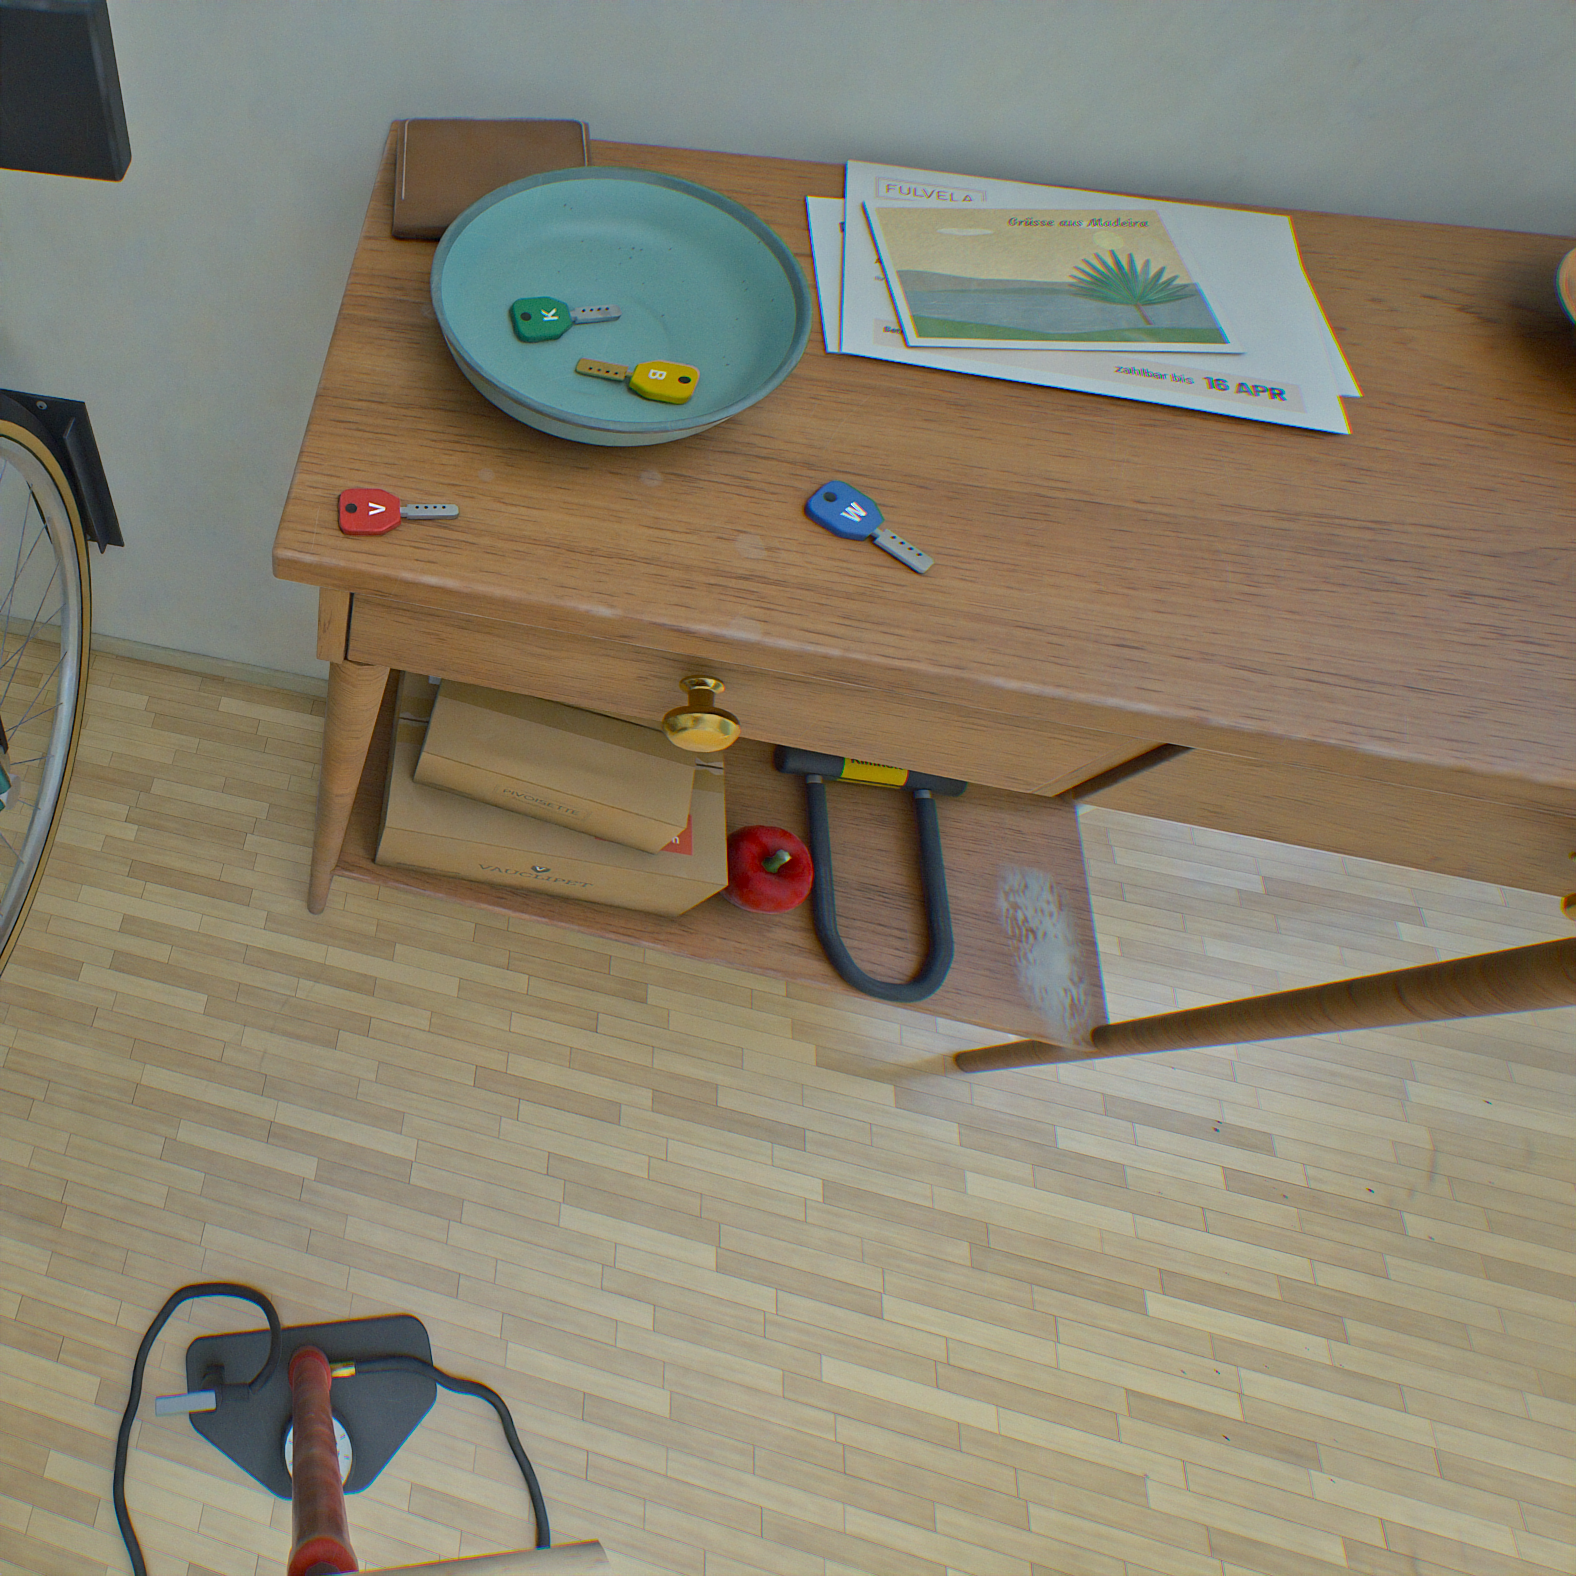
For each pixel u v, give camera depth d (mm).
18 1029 1139
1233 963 1095
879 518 415
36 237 739
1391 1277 953
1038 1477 899
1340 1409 909
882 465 434
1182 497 416
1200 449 427
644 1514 903
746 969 923
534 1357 964
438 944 1156
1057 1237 984
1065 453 431
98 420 919
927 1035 1079
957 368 453
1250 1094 1033
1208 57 459
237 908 1190
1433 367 441
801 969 916
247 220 676
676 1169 1032
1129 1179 1004
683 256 479
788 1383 942
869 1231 996
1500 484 410
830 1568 878
